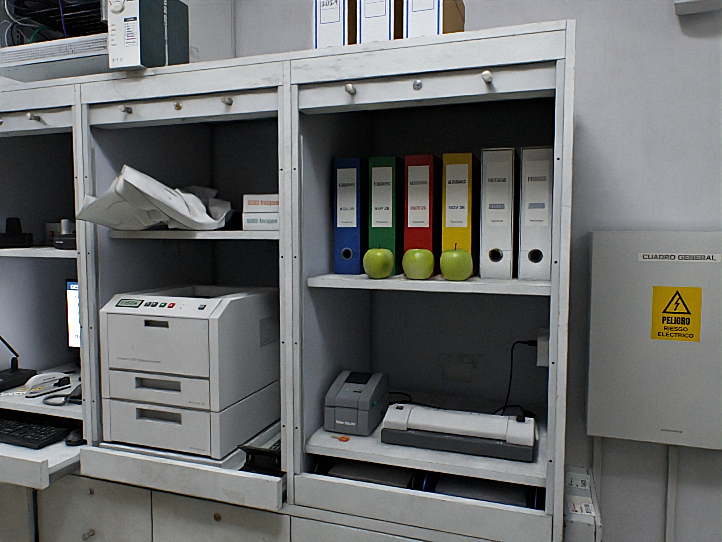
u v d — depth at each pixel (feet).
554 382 3.765
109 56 4.673
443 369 6.179
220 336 4.663
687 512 5.461
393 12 4.582
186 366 4.753
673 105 5.273
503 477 4.062
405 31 4.560
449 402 5.693
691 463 5.421
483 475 4.109
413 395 5.932
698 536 5.443
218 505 4.728
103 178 5.206
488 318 5.875
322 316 4.959
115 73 4.789
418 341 6.144
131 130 5.536
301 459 4.482
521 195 4.526
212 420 4.701
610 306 5.175
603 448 5.679
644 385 5.123
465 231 4.610
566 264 3.681
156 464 4.734
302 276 4.435
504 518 3.928
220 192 6.857
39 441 5.309
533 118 5.596
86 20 5.963
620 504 5.661
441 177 5.034
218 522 4.739
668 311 5.017
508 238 4.499
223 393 4.726
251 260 6.775
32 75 5.783
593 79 5.487
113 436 5.071
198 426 4.753
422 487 4.483
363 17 4.669
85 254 5.031
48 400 5.748
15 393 5.973
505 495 4.237
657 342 5.064
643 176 5.397
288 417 4.449
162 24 4.853
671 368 5.040
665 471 5.503
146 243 5.780
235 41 6.756
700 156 5.227
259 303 5.276
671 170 5.314
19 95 5.171
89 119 4.969
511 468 4.121
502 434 4.339
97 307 5.150
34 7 6.141
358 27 4.689
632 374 5.151
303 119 4.486
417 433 4.507
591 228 5.581
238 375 4.948
